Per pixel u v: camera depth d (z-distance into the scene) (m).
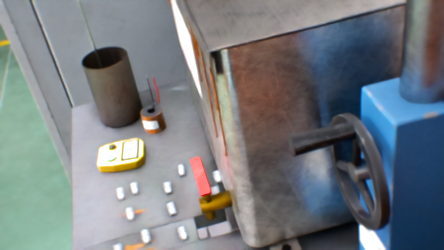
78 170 0.931
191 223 0.792
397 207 0.549
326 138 0.511
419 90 0.494
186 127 0.988
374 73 0.599
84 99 1.168
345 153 0.657
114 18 1.082
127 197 0.857
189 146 0.941
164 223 0.800
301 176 0.662
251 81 0.567
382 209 0.505
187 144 0.946
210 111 0.730
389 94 0.521
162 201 0.838
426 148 0.510
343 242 0.725
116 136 0.996
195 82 0.863
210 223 0.819
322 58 0.571
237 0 0.617
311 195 0.685
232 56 0.544
